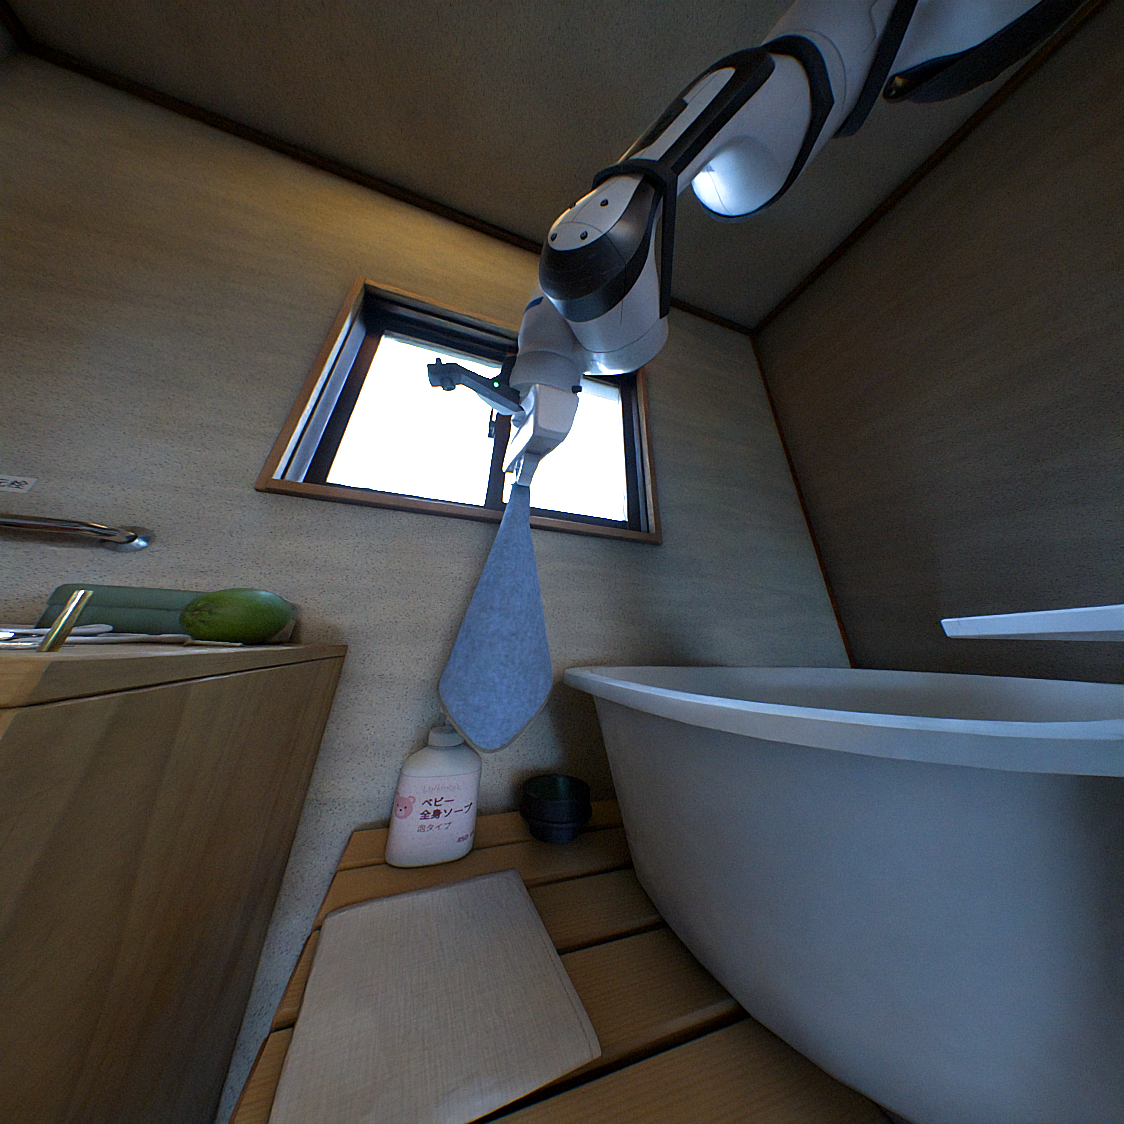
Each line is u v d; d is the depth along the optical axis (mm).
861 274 878
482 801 430
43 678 96
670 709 198
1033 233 602
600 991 202
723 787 196
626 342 349
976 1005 137
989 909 140
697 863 210
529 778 456
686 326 1074
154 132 675
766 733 158
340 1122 141
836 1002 156
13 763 93
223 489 471
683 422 874
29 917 105
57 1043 122
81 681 107
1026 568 545
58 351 470
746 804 187
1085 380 523
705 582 690
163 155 660
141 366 498
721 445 889
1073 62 593
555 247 272
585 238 258
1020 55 272
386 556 507
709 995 202
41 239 521
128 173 618
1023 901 139
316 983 198
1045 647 515
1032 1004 133
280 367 569
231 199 673
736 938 187
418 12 606
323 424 611
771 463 933
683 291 1068
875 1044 148
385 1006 186
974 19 257
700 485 801
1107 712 397
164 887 165
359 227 762
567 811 354
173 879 171
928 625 642
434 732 366
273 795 281
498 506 631
